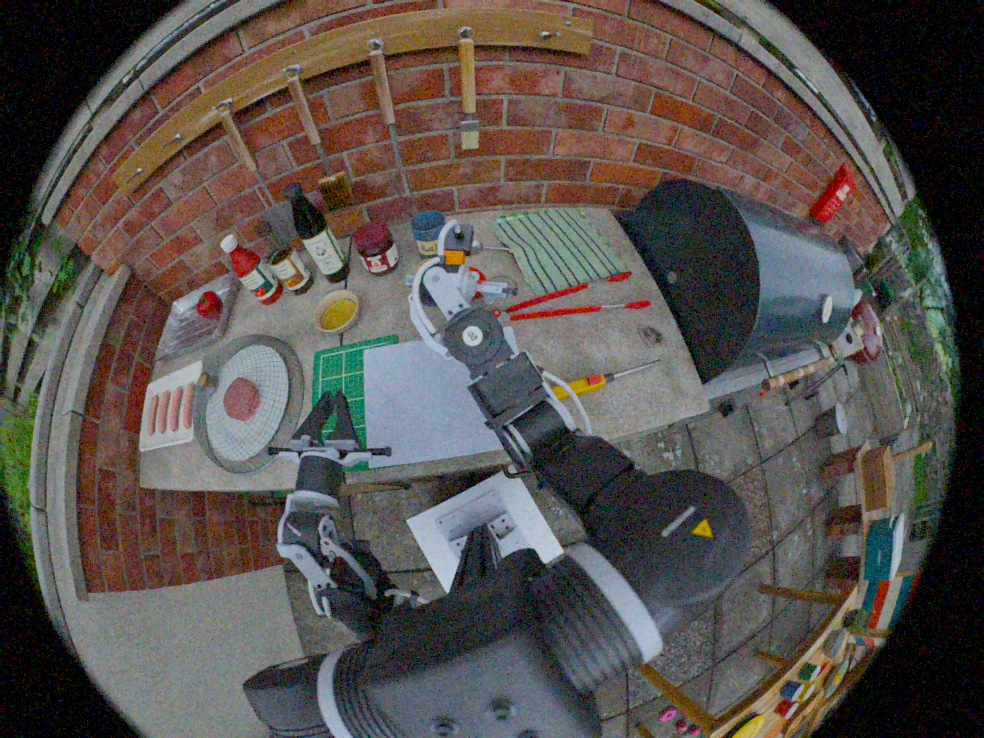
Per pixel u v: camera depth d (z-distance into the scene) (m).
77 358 0.259
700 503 0.140
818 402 1.336
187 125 0.201
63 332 0.211
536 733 0.069
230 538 0.739
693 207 0.400
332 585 0.239
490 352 0.314
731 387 0.500
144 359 0.500
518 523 0.797
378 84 0.283
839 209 0.417
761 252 0.288
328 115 0.346
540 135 0.468
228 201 0.426
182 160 0.269
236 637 0.616
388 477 0.443
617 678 0.873
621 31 0.207
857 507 0.748
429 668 0.089
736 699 0.590
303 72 0.233
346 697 0.096
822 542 0.921
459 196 0.609
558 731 0.069
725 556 0.104
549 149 0.503
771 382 0.400
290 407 0.487
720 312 0.408
